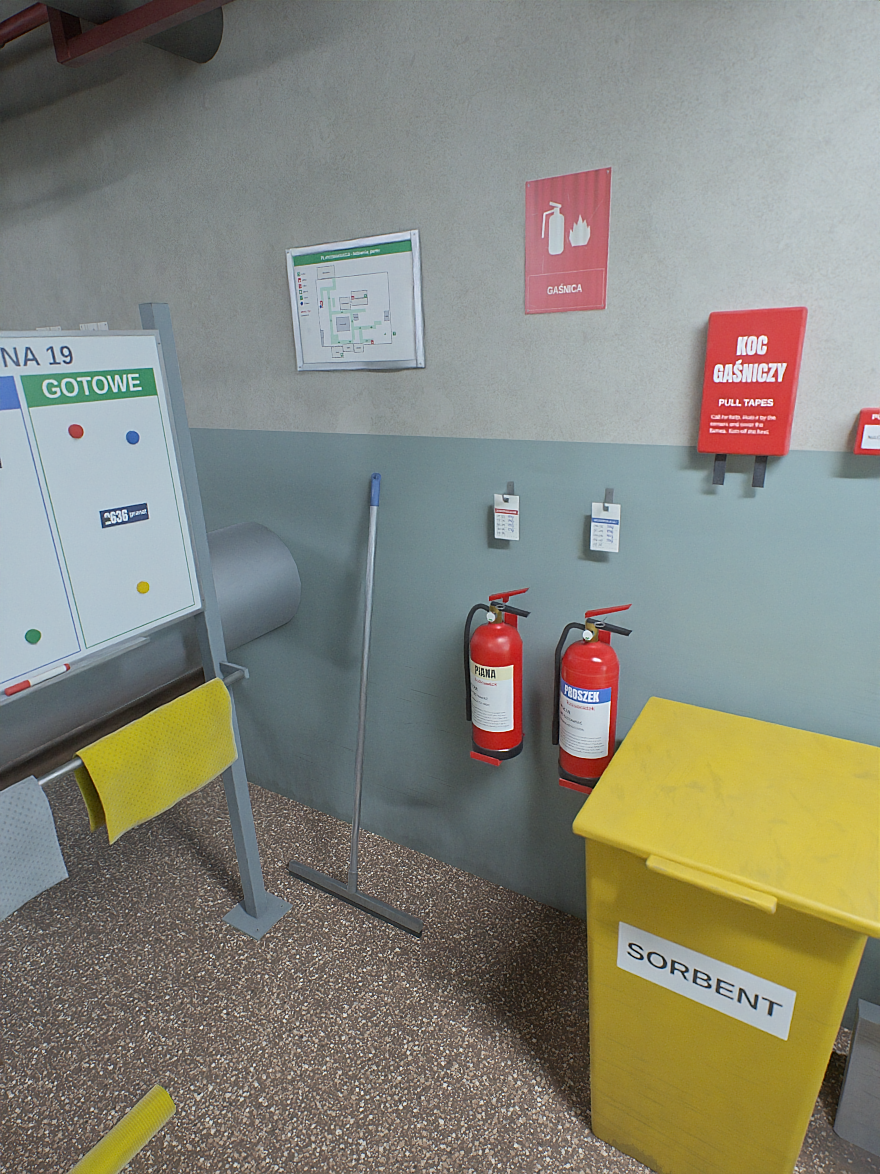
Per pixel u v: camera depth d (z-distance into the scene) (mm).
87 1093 1694
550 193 1507
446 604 2029
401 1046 1774
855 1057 1515
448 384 1794
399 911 2134
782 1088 1212
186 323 2236
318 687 2461
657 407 1531
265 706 2667
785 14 1206
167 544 1664
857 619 1450
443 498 1915
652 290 1461
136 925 2190
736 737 1458
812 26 1192
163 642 1890
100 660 1515
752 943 1137
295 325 1987
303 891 2297
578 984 1922
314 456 2122
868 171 1213
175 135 2015
